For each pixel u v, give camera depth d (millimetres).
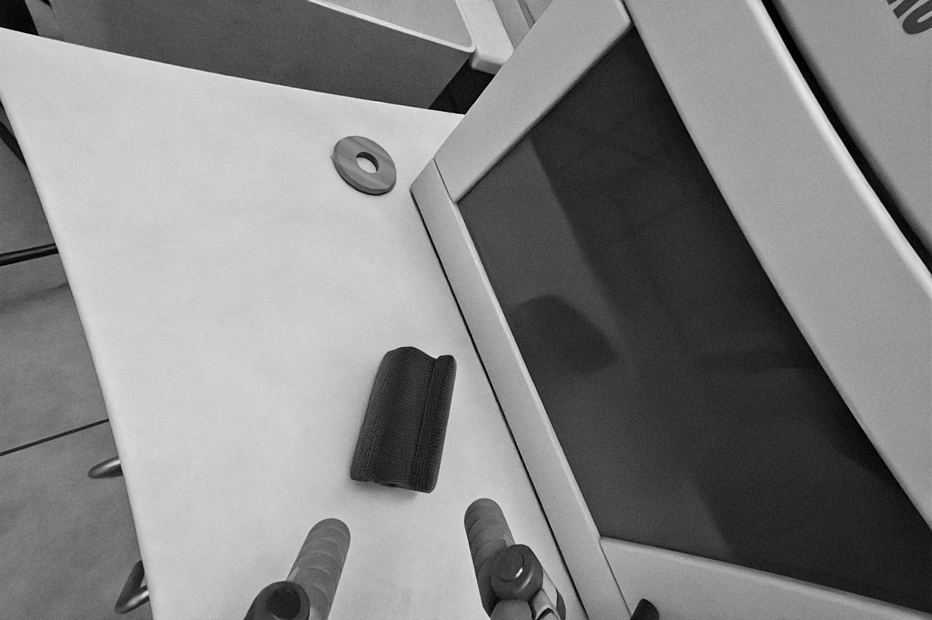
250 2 419
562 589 312
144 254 229
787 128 162
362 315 293
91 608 766
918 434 157
